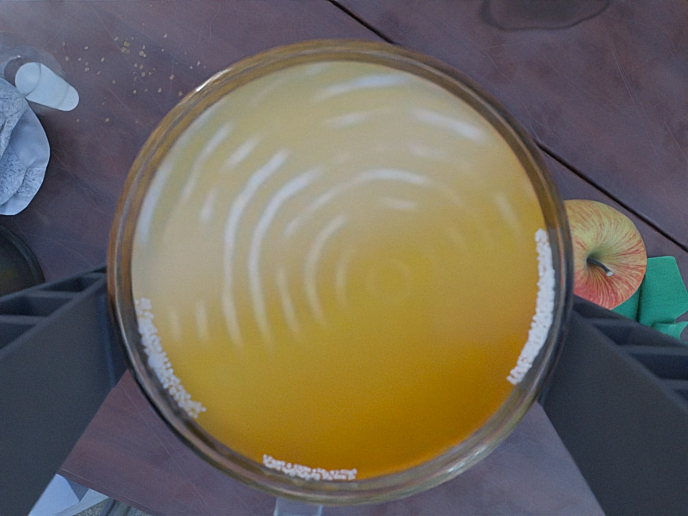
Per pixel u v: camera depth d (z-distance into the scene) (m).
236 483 0.321
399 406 0.091
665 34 0.320
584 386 0.081
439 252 0.089
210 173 0.090
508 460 0.345
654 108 0.326
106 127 0.282
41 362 0.068
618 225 0.260
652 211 0.335
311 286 0.090
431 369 0.090
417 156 0.088
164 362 0.092
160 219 0.091
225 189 0.090
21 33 0.270
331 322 0.090
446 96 0.088
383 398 0.091
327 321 0.090
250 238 0.091
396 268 0.089
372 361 0.090
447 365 0.090
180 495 0.317
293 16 0.288
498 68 0.308
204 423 0.092
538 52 0.310
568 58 0.314
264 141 0.090
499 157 0.088
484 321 0.089
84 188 0.285
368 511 0.336
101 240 0.290
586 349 0.081
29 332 0.067
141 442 0.309
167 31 0.280
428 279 0.089
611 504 0.072
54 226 0.285
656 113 0.327
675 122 0.329
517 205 0.088
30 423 0.067
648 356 0.075
